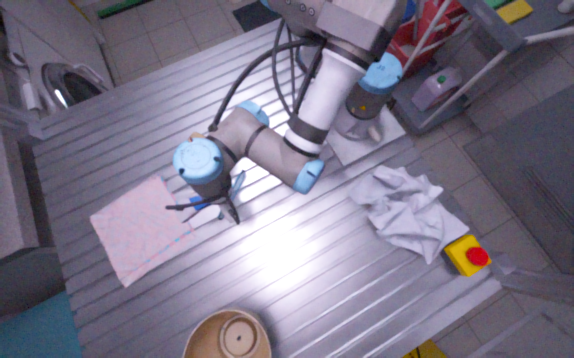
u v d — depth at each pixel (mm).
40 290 891
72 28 1436
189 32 1901
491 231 1454
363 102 488
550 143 1124
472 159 1575
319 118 297
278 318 530
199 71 704
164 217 579
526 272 485
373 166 619
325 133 313
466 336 1297
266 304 538
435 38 1294
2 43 872
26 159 730
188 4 1986
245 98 678
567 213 1200
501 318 1321
